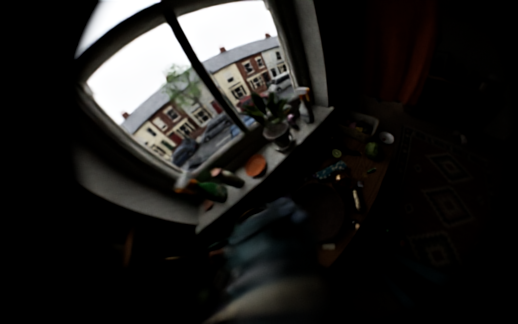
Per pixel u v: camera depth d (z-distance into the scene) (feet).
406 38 0.873
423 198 1.665
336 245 0.793
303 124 1.904
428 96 3.018
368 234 1.433
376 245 1.172
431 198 1.506
